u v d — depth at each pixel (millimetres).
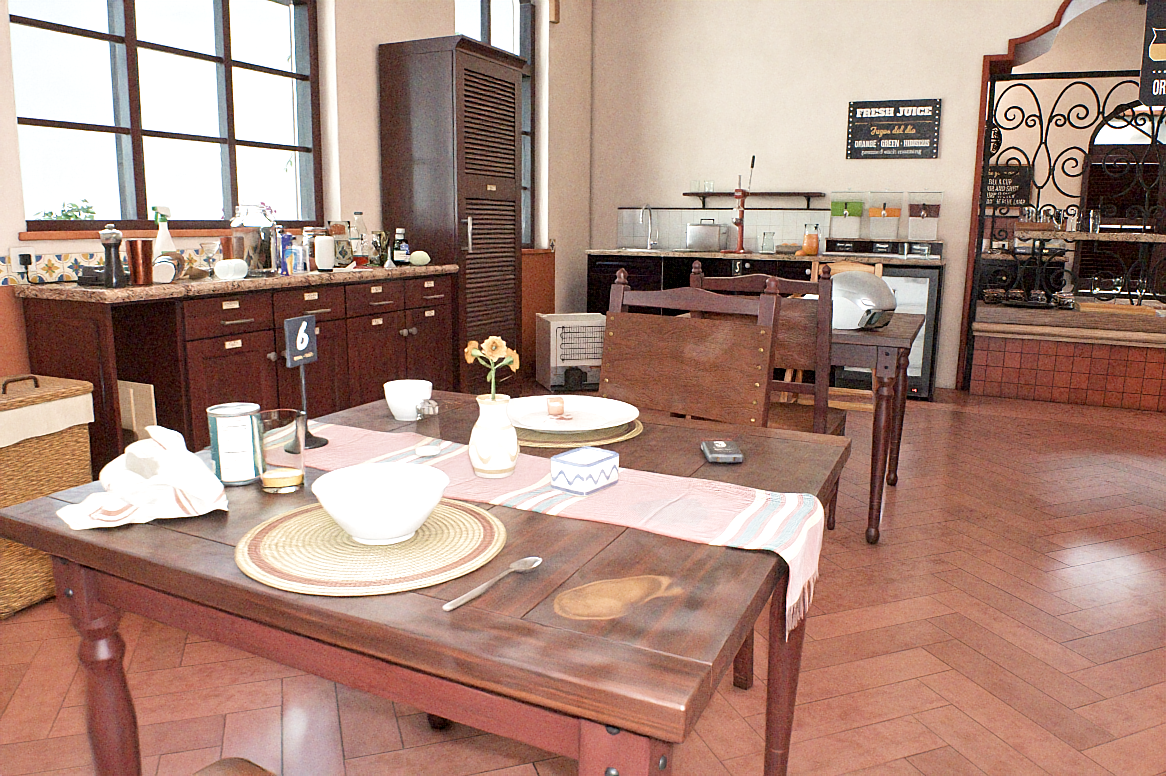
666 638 706
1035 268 7534
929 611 2382
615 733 679
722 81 6119
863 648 2171
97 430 2645
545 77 5931
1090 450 4158
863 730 1807
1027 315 5316
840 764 1689
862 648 2171
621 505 1042
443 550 882
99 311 2537
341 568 831
